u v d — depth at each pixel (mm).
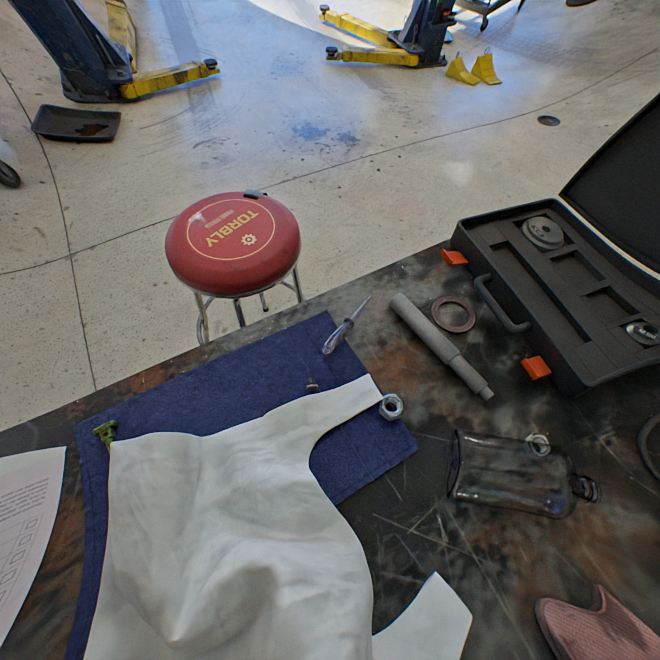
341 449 437
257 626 315
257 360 500
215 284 829
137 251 1797
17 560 372
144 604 290
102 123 2483
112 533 341
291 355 506
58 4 2401
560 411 475
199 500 380
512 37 3604
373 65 3199
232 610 298
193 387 475
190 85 2865
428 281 595
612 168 591
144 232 1874
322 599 290
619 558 389
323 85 2906
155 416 451
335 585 309
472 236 613
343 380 487
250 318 1595
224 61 3154
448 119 2662
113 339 1512
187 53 3216
